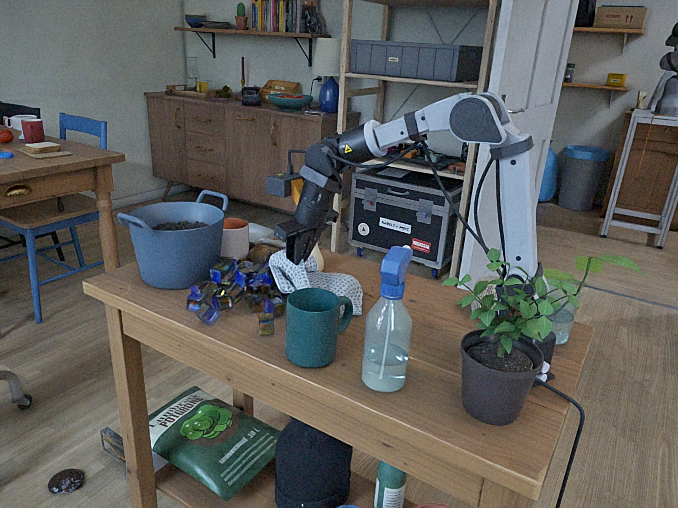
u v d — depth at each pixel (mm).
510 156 708
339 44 3050
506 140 704
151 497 1275
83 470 1555
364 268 1175
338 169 848
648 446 1783
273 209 3999
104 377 1975
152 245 979
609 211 3743
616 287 3002
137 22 3619
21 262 2887
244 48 3710
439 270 2960
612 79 4158
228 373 925
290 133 3162
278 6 3233
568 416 1908
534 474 628
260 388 890
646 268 3300
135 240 1000
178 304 973
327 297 837
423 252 2894
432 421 707
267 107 3314
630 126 3512
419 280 1131
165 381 1972
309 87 3516
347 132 822
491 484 683
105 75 3514
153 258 994
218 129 3470
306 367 804
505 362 695
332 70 3073
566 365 852
